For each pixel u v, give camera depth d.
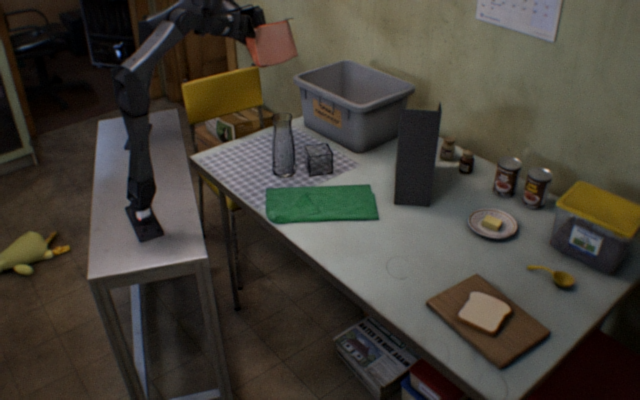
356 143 1.920
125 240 1.539
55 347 2.169
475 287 1.362
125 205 1.683
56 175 3.288
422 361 1.859
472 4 1.765
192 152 3.492
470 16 1.791
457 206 1.680
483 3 1.725
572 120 1.634
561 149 1.704
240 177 1.825
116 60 4.655
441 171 1.848
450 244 1.529
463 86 1.932
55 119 3.951
